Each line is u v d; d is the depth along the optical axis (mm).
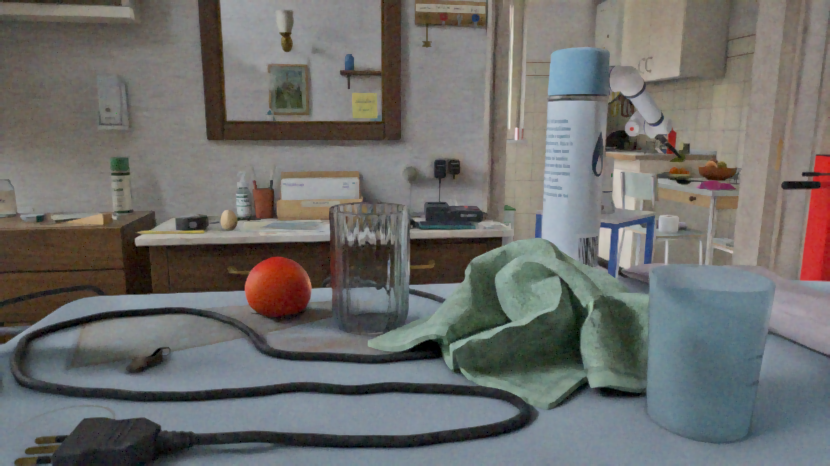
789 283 597
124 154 1687
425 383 360
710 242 3081
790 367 402
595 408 342
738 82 3695
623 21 4625
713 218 3057
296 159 1764
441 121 1810
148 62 1652
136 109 1670
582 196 545
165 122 1688
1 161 1641
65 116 1645
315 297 565
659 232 3490
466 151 1839
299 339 449
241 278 1465
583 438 308
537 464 284
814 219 1471
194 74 1676
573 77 528
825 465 285
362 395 357
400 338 436
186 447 288
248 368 396
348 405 344
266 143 1742
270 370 393
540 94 5097
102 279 1454
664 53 3928
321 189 1693
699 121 4092
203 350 428
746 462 287
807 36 1945
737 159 3719
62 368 395
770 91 1977
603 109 538
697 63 3777
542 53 5041
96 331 467
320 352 410
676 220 3436
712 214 3055
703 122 4048
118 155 1685
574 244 554
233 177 1745
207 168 1729
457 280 1557
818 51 1961
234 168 1741
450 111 1808
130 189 1630
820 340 403
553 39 5034
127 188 1619
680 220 3964
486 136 1822
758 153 2039
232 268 1453
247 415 331
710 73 3803
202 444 288
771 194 2019
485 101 1807
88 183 1686
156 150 1698
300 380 378
